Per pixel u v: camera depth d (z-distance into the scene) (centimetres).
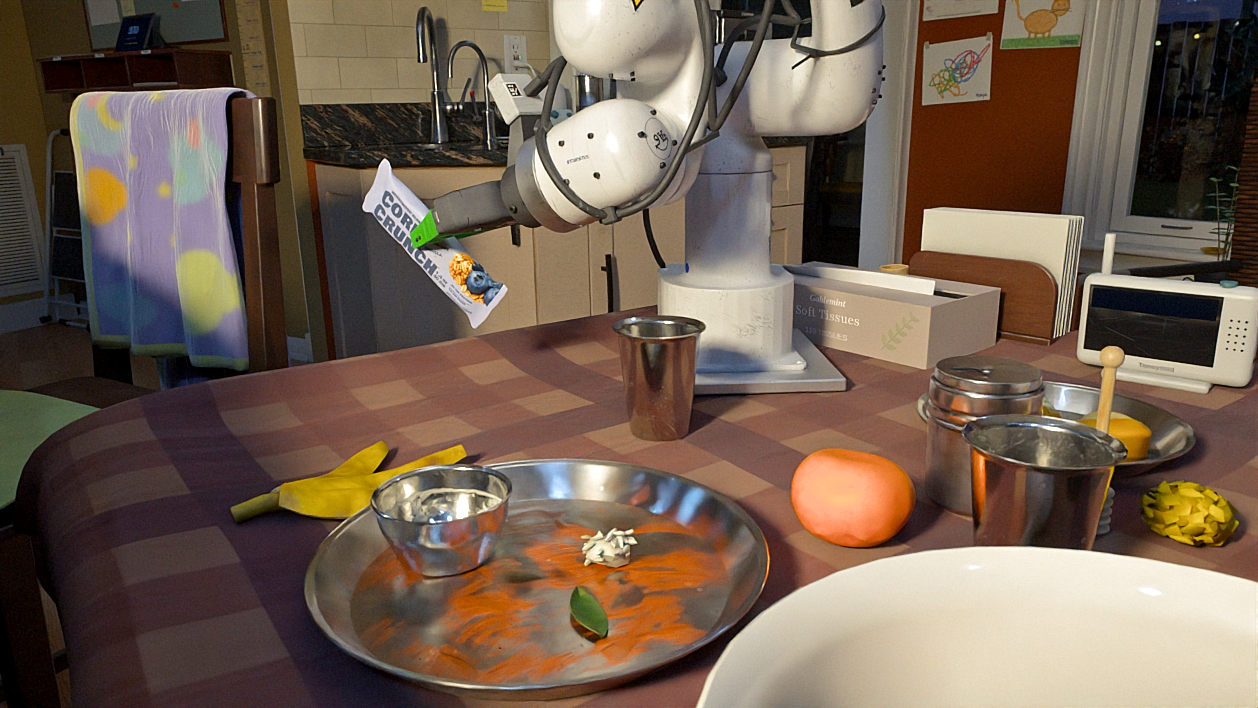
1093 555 30.5
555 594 46.2
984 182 325.1
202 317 119.3
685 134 61.4
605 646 41.7
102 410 74.2
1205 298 73.6
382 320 205.1
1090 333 80.2
